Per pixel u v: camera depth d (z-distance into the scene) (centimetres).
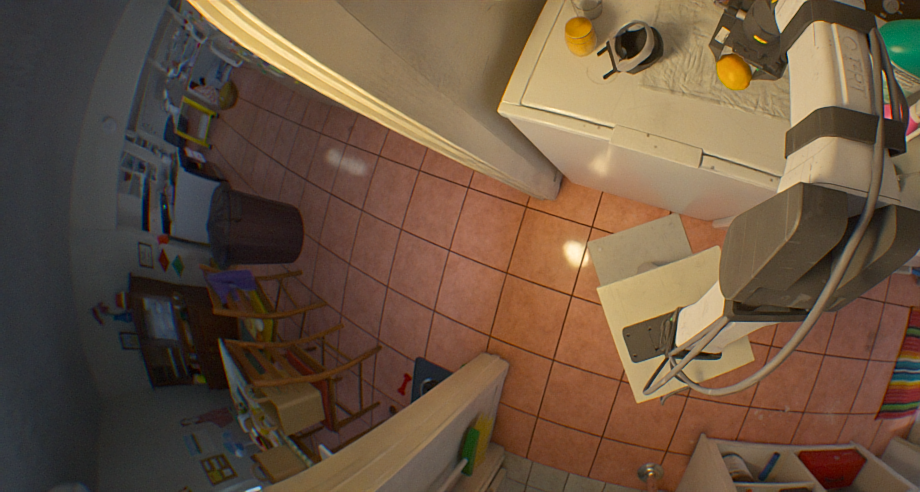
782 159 60.0
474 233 149.5
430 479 68.9
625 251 146.0
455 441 88.9
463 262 147.1
